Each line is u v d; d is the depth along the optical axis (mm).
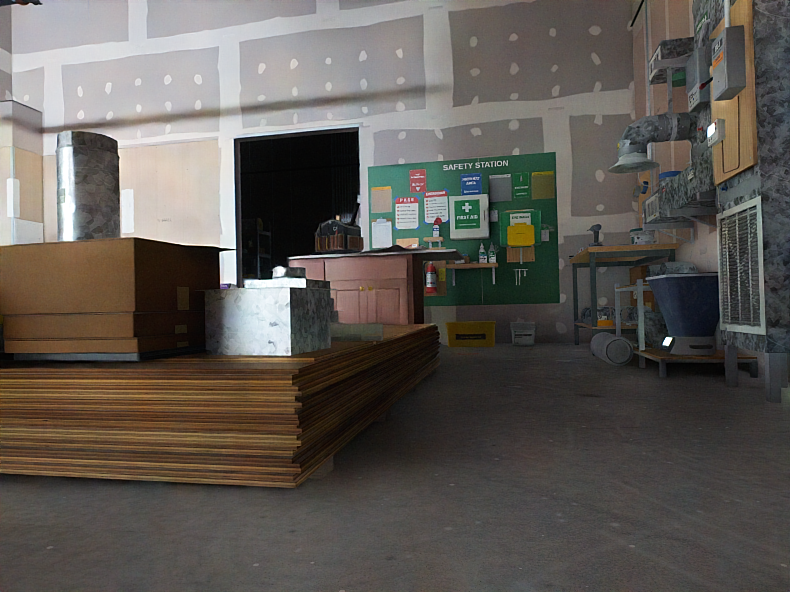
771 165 2161
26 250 1362
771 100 2164
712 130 2510
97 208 1442
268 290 1428
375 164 5931
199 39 6384
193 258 1501
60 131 6762
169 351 1425
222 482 1180
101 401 1277
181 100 6424
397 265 3785
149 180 6498
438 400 2392
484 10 5709
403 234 5844
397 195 5863
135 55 6558
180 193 6412
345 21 6020
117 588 821
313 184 11382
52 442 1308
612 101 5437
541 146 5574
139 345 1290
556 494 1180
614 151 5428
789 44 2153
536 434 1727
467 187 5708
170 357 1433
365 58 5968
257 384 1199
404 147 5867
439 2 5807
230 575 853
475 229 5531
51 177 6782
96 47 6670
